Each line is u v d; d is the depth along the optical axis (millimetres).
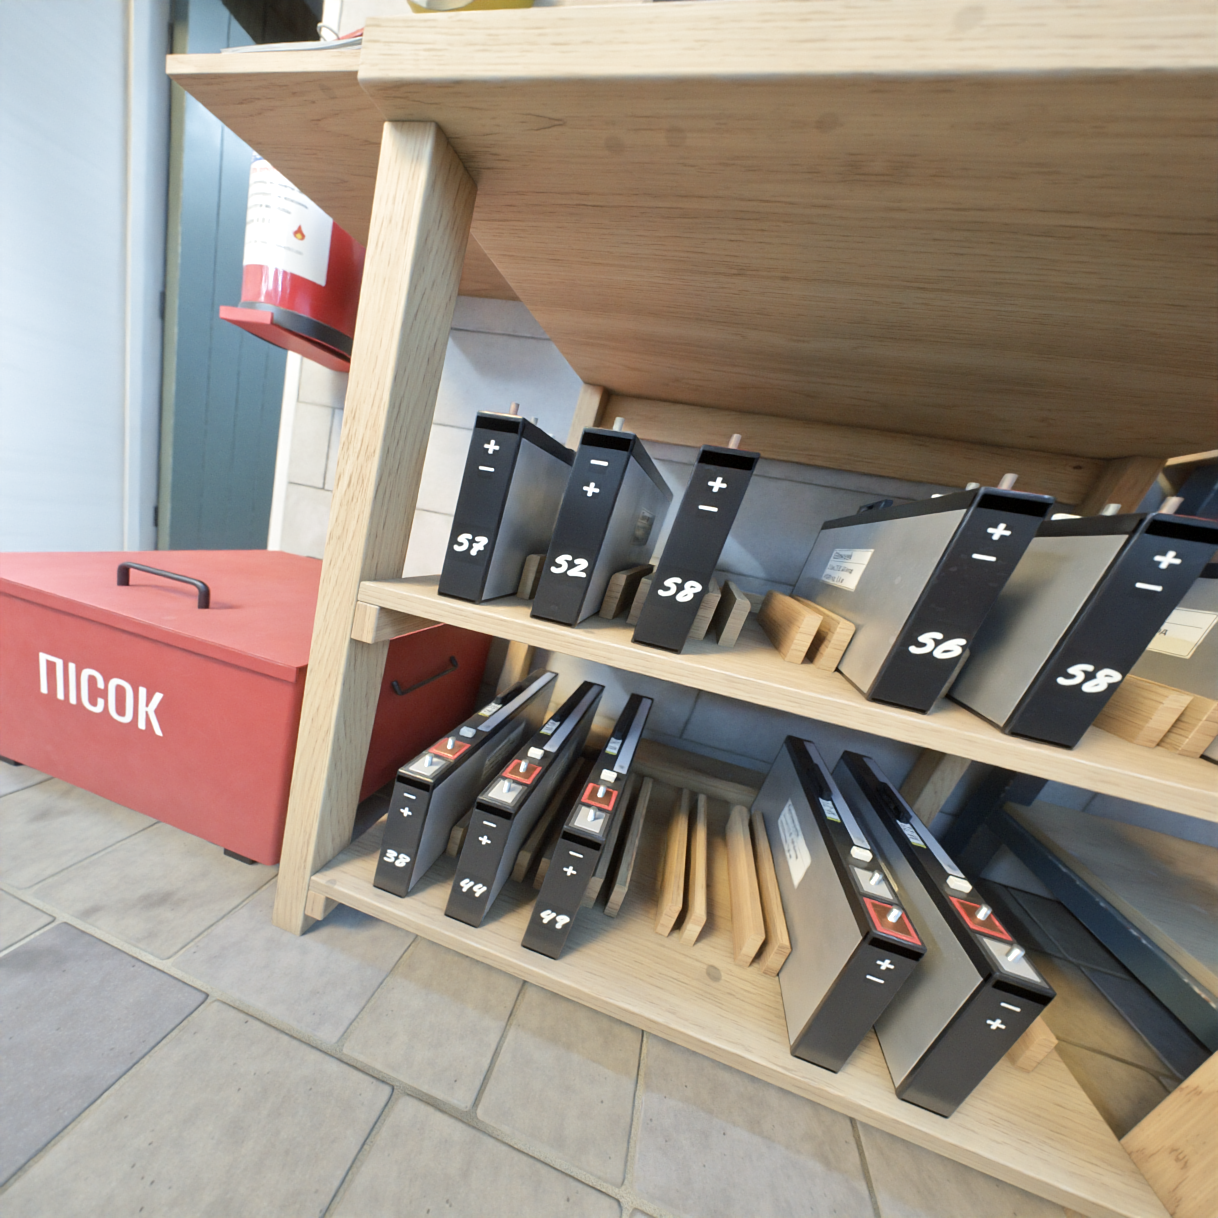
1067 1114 304
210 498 1435
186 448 1314
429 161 233
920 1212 296
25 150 898
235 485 1503
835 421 565
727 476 240
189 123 1073
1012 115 174
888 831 406
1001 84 164
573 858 317
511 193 270
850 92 177
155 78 1023
